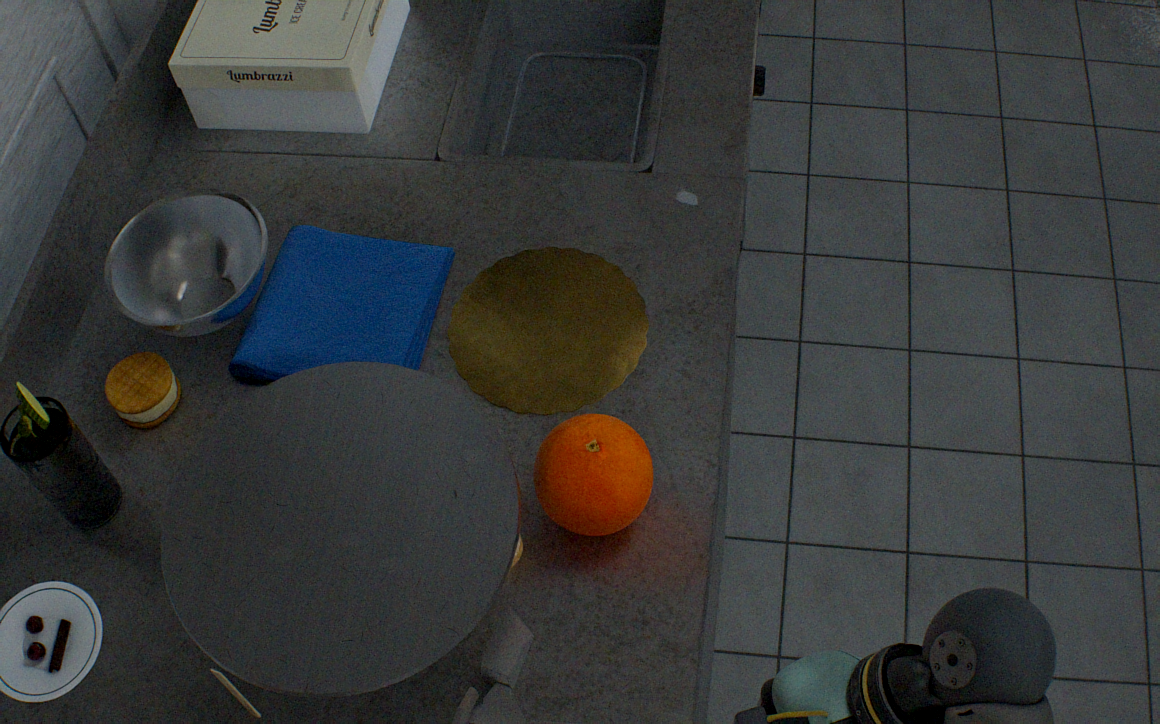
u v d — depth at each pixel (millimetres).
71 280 1285
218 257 1321
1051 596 2004
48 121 1474
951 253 2391
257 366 1247
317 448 1065
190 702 1075
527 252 1312
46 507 1191
